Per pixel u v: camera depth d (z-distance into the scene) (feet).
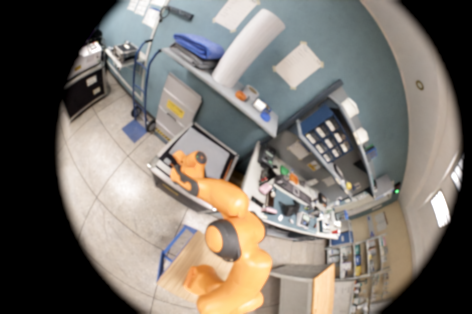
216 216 4.160
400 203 4.478
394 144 2.586
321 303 1.238
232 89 2.209
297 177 4.233
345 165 3.640
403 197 3.814
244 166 4.869
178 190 2.135
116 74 2.360
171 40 1.858
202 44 1.407
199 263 1.274
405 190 3.422
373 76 1.690
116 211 1.536
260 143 3.638
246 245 0.739
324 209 4.509
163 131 3.882
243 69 1.885
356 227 7.202
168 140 4.136
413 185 2.367
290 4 1.173
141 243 1.662
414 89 0.987
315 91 2.464
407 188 3.112
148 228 2.154
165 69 2.506
